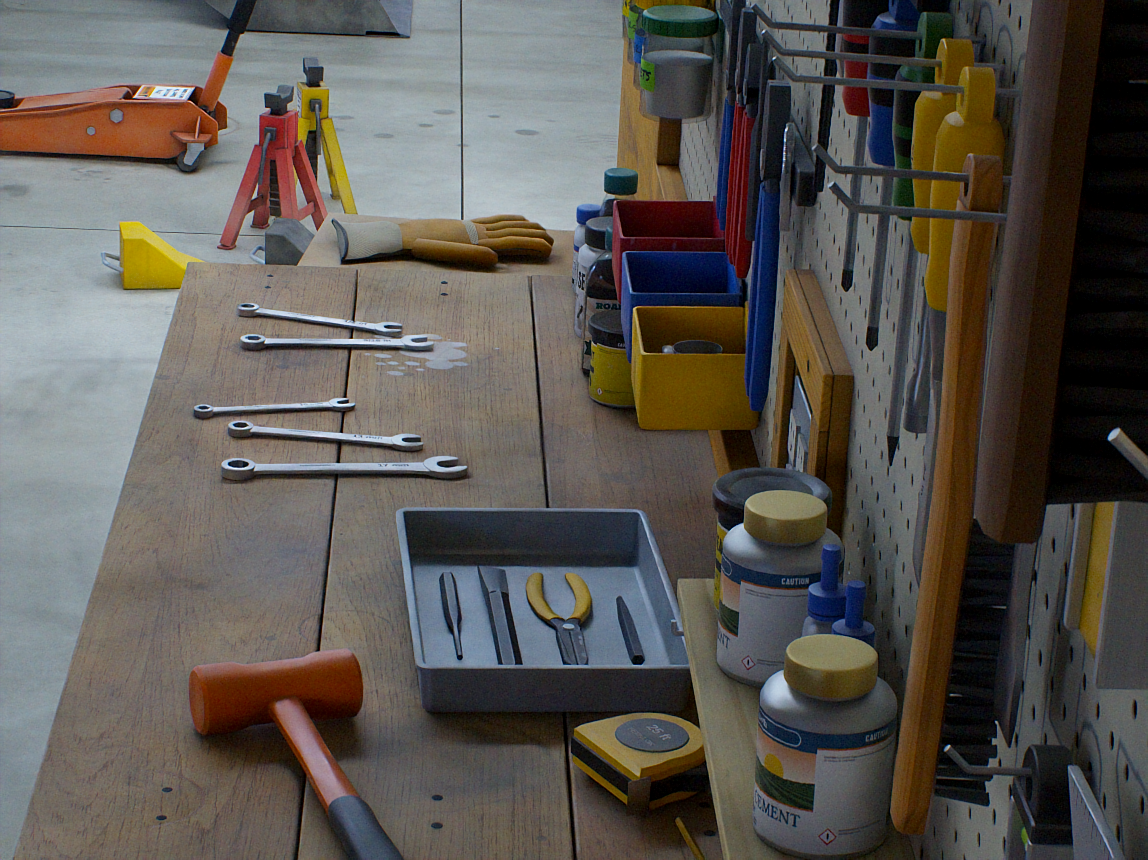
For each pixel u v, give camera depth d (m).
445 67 7.826
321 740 1.987
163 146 6.744
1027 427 0.869
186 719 2.069
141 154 6.753
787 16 2.141
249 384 2.735
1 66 7.579
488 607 2.250
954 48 1.313
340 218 3.596
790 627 1.597
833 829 1.422
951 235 1.286
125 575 2.302
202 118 6.718
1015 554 1.133
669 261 2.447
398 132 7.157
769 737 1.423
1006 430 0.875
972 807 1.337
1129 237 0.857
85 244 6.151
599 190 6.756
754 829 1.454
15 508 4.764
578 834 1.940
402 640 2.215
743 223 2.184
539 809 1.970
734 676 1.619
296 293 3.003
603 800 1.987
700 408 2.209
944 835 1.405
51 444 5.044
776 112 1.996
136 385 5.348
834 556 1.530
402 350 2.849
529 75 7.790
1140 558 0.964
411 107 7.397
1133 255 0.859
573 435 2.653
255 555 2.353
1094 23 0.829
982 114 1.267
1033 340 0.860
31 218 6.309
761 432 2.214
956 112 1.286
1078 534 1.014
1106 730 1.085
